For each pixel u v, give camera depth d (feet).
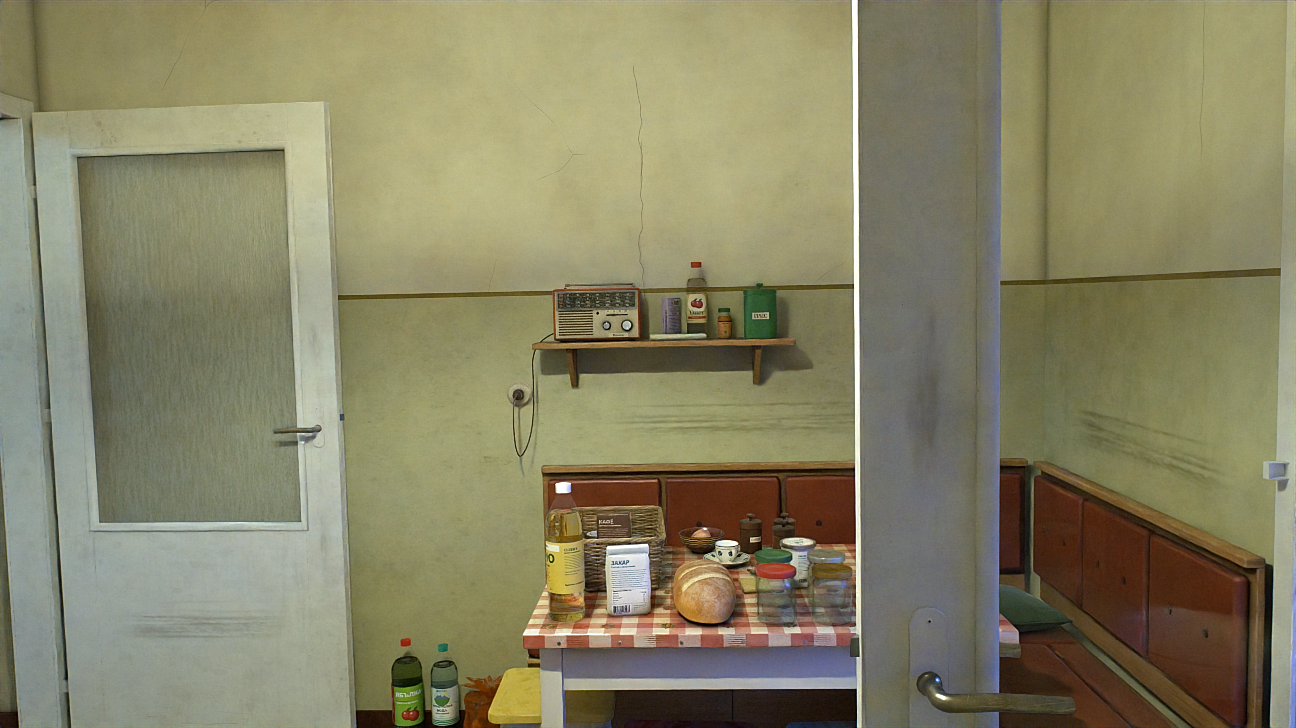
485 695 10.536
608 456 10.297
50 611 10.288
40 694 10.356
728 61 9.959
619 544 7.867
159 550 10.068
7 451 10.181
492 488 10.372
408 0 10.044
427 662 10.536
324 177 9.658
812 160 9.997
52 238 9.913
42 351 10.180
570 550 6.648
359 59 10.106
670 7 9.945
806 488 10.014
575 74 10.030
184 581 10.071
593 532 8.229
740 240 10.083
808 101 9.956
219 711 10.144
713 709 9.016
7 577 10.656
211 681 10.128
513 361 10.266
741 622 6.631
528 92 10.062
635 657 6.605
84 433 10.015
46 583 10.266
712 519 10.076
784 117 9.977
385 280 10.260
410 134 10.141
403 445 10.377
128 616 10.144
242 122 9.681
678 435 10.251
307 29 10.106
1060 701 2.896
